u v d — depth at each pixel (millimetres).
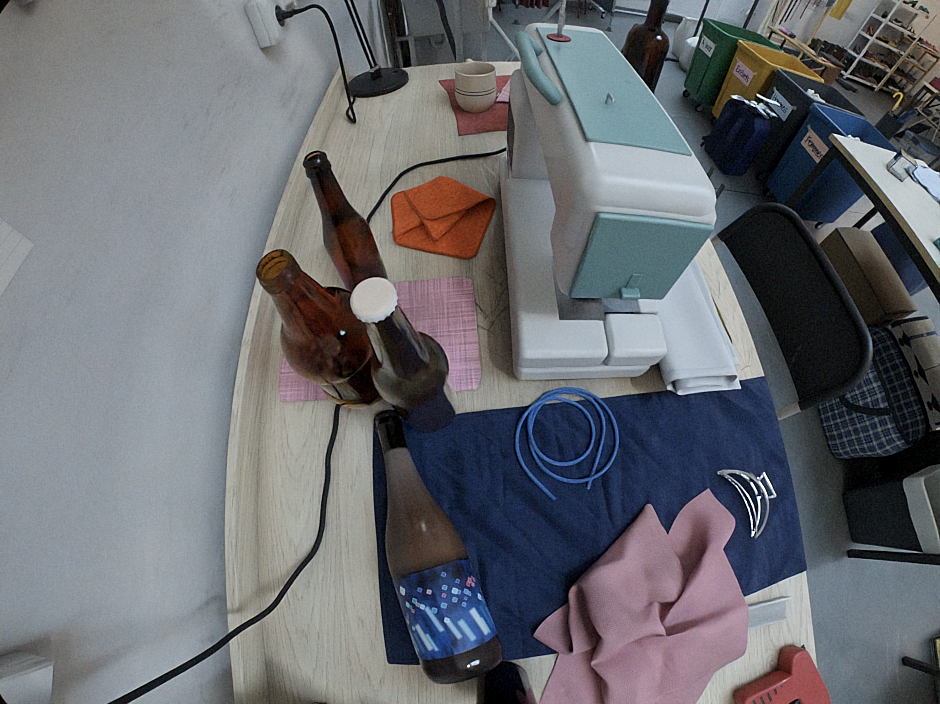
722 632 292
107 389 219
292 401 437
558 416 426
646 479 391
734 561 340
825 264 509
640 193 202
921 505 652
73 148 169
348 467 404
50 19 123
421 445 414
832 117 1158
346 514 381
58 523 152
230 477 347
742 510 366
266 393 441
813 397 535
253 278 495
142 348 266
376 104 725
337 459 408
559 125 239
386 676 302
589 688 290
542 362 378
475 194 549
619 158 205
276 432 420
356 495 391
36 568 128
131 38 196
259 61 433
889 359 938
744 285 1414
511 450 411
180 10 244
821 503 1000
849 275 1156
